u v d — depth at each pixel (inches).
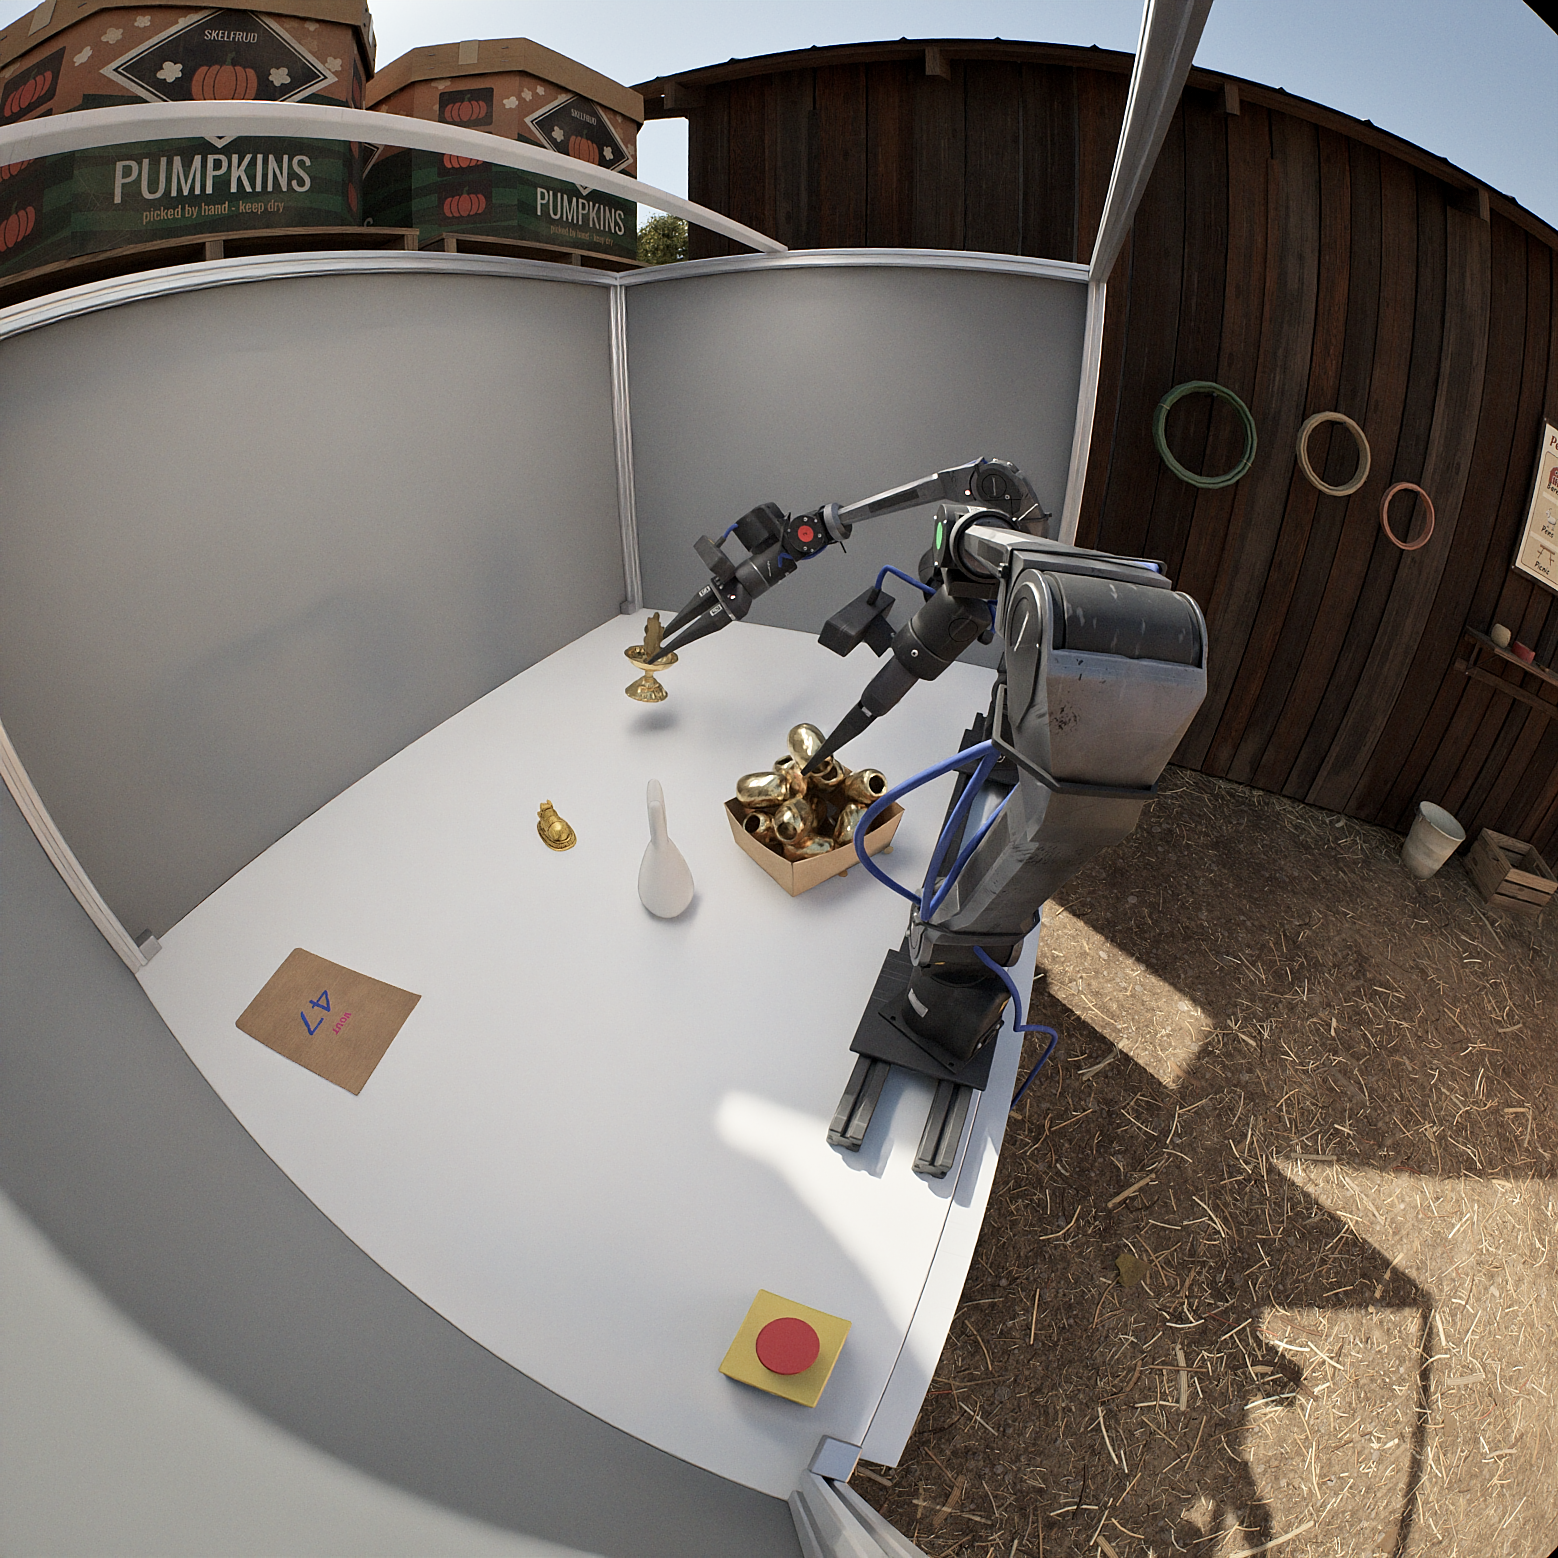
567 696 45.14
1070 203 52.75
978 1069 19.69
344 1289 8.56
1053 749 9.89
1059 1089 48.88
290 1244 8.54
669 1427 11.25
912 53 41.29
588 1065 21.37
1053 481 39.43
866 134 56.33
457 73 30.42
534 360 38.67
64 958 9.34
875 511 30.80
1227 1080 46.85
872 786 30.89
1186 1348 27.74
